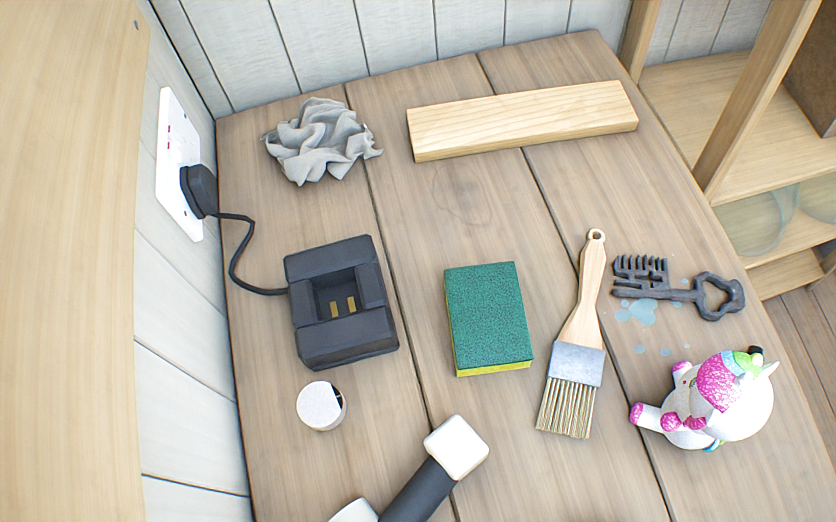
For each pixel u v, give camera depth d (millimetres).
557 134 613
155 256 423
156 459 332
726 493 428
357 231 590
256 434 494
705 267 534
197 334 471
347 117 628
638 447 459
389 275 564
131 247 358
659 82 792
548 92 637
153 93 495
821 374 1281
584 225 570
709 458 446
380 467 472
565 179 599
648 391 482
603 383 490
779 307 1387
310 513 456
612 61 683
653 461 453
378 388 507
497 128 616
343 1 600
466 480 460
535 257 557
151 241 422
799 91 741
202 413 431
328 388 473
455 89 677
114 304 315
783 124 738
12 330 210
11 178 232
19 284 224
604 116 613
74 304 269
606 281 538
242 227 606
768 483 426
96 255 307
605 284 536
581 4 682
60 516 202
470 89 675
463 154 623
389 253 574
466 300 506
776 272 1317
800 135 726
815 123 724
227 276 577
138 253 392
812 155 708
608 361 499
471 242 572
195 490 373
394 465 472
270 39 618
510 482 456
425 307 542
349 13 616
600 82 639
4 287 211
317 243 587
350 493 463
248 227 605
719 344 495
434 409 493
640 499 437
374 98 681
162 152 475
